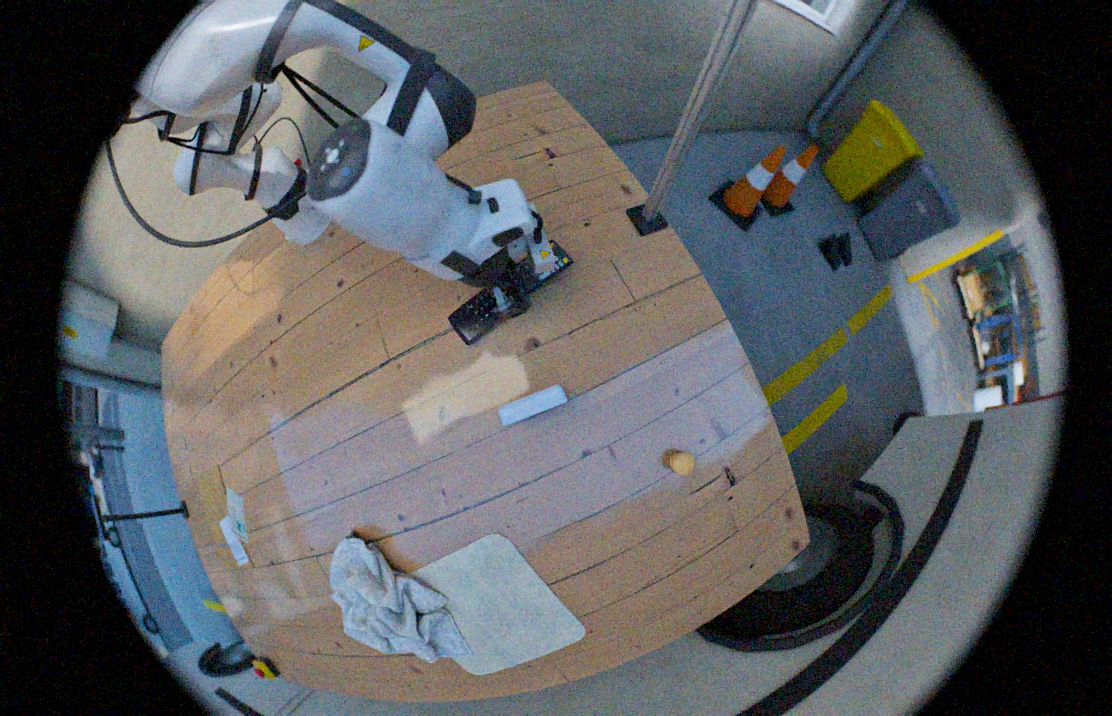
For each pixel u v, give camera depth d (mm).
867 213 1476
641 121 1328
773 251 1370
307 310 467
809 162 1052
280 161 316
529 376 456
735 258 1346
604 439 441
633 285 489
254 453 405
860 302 1348
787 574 672
